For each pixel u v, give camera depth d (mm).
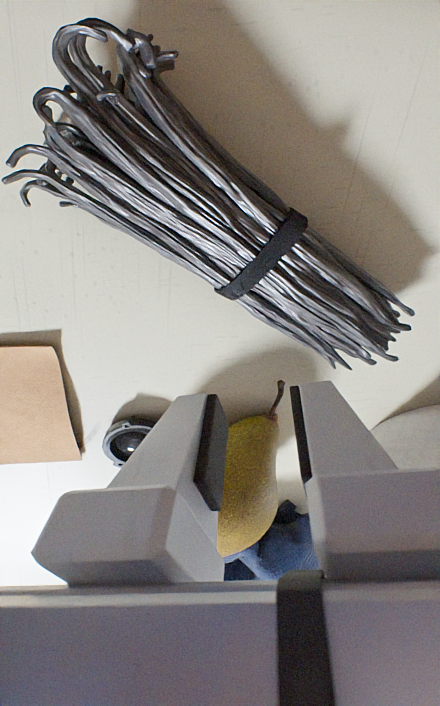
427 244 214
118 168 150
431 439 238
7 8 151
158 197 152
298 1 159
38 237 192
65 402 230
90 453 259
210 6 157
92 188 151
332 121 181
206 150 149
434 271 222
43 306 209
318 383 81
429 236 211
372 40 167
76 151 140
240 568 303
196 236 162
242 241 163
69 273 202
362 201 199
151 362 231
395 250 213
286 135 181
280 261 170
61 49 125
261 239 165
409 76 175
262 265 168
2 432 237
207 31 160
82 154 140
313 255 172
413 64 173
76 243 195
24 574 311
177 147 148
